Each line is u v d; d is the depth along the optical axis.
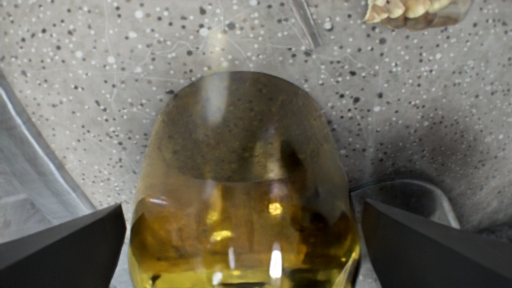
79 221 0.088
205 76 0.140
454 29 0.128
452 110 0.157
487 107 0.157
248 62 0.137
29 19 0.115
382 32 0.130
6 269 0.054
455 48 0.135
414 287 0.078
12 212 0.425
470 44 0.133
